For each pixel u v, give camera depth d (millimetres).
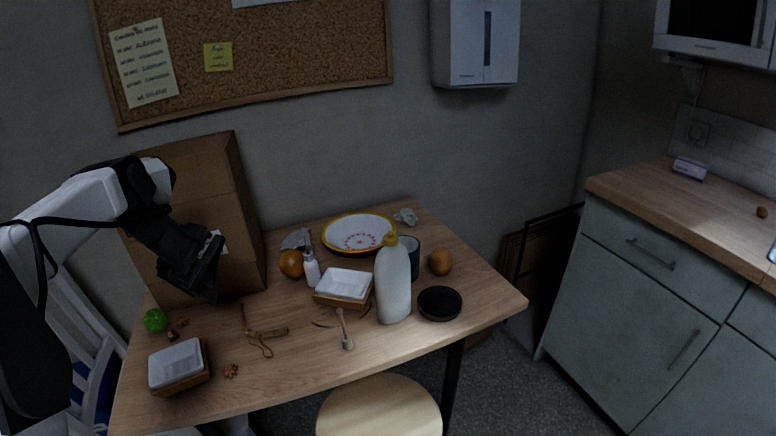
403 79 970
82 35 560
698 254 593
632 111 1154
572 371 1086
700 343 600
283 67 811
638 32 1007
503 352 1381
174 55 682
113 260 844
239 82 783
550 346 1193
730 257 503
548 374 1244
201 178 588
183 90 731
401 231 973
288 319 676
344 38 835
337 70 871
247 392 513
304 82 852
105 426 779
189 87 734
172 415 458
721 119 803
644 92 1075
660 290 708
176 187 576
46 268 184
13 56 488
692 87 874
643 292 762
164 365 528
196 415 464
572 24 1106
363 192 1101
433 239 925
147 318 603
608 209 835
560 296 1097
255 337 627
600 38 1182
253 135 873
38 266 166
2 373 113
